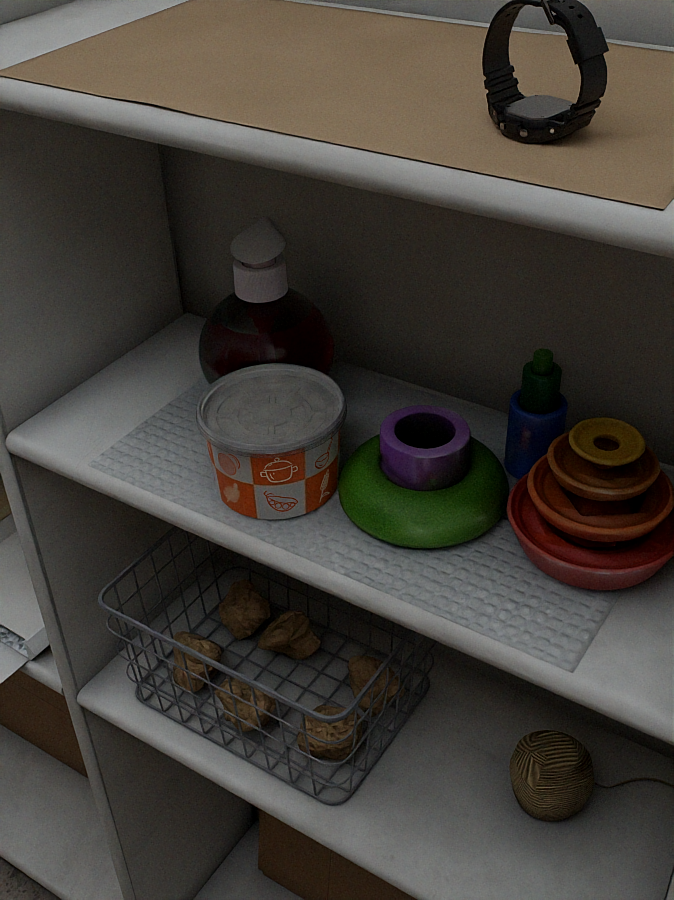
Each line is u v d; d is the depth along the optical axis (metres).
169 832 1.418
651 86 0.627
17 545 1.297
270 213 0.984
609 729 1.096
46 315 0.933
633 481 0.724
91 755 1.209
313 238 0.970
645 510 0.735
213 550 1.293
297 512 0.821
